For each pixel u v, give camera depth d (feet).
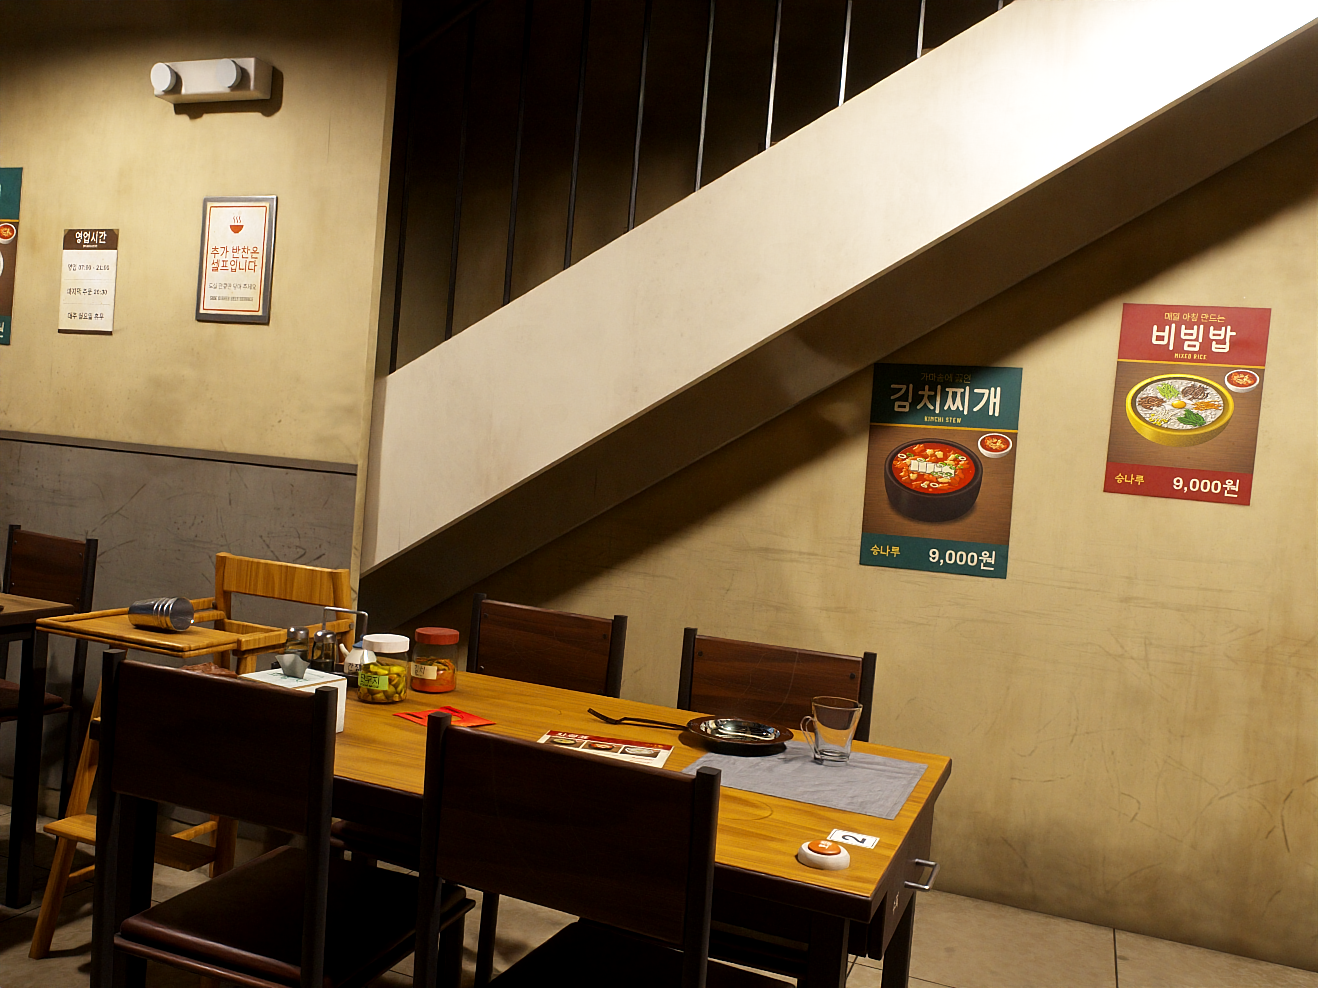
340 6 9.194
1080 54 7.215
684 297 8.220
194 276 9.761
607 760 3.998
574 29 11.825
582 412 8.525
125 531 10.037
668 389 8.265
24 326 10.522
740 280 8.061
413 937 5.400
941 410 10.404
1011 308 10.184
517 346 8.733
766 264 7.989
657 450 11.306
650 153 11.501
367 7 9.096
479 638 7.763
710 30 8.197
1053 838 10.041
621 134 11.622
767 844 4.469
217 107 9.670
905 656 10.531
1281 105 9.256
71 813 7.808
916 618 10.494
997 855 10.219
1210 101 9.452
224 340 9.636
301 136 9.338
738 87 11.152
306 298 9.315
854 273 7.755
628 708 6.640
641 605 11.527
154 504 9.911
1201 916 9.597
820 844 4.332
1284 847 9.366
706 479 11.268
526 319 8.705
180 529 9.800
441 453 8.987
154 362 9.928
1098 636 9.906
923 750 10.467
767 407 10.881
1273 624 9.400
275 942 5.063
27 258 10.510
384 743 5.462
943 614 10.402
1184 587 9.651
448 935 5.822
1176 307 9.671
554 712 6.387
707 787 3.809
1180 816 9.659
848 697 6.642
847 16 7.819
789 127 10.957
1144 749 9.766
